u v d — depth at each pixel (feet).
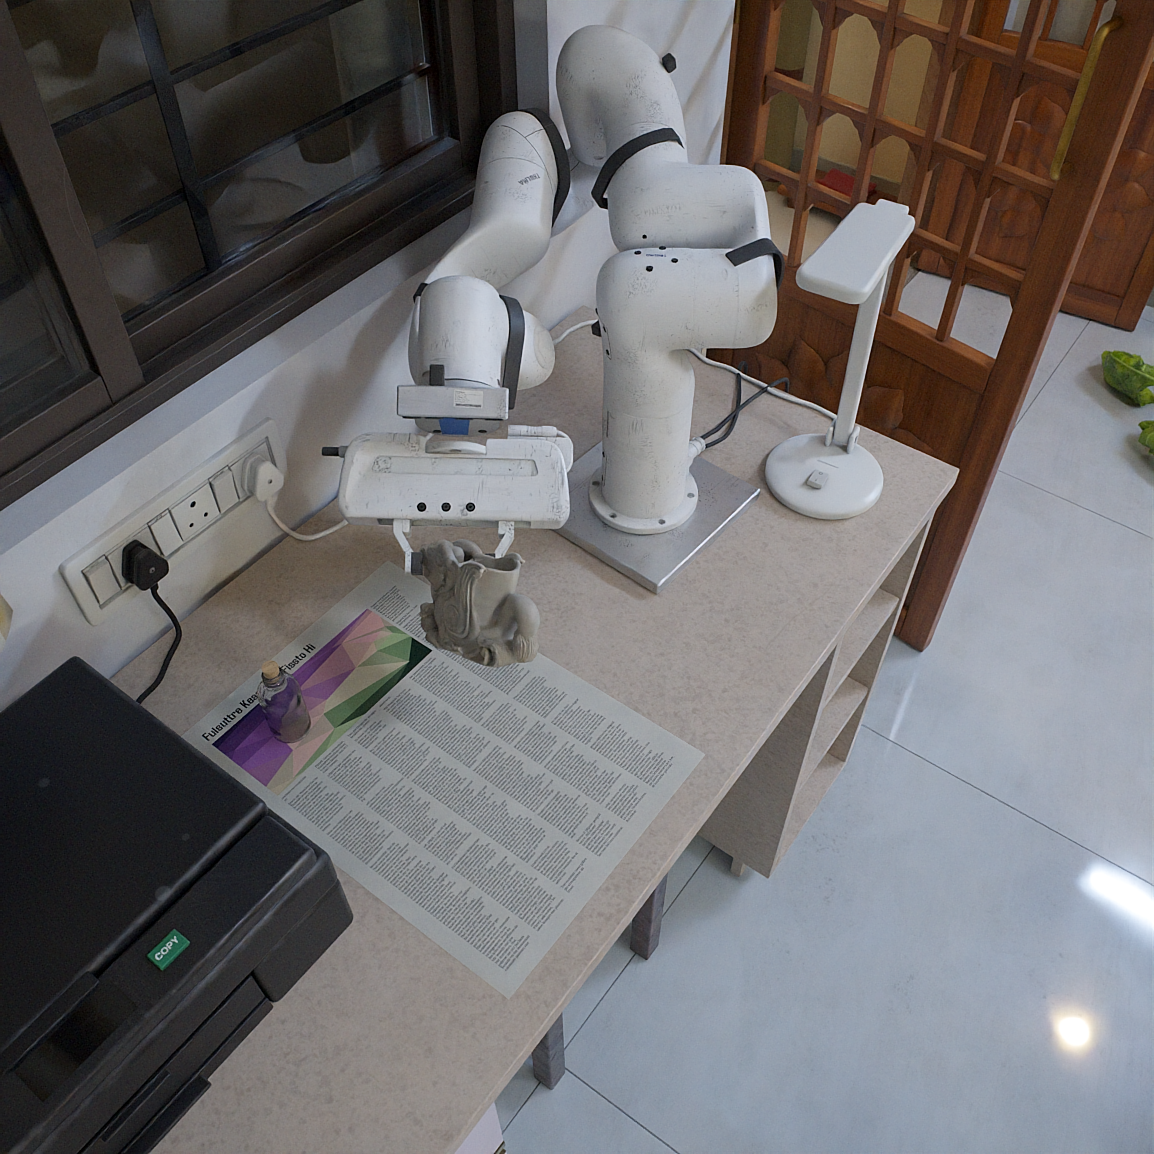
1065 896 5.696
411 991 2.903
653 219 3.438
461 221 4.247
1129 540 7.431
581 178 4.008
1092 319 9.158
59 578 3.270
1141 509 7.634
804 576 3.902
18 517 3.159
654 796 3.305
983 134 8.537
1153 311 9.251
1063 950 5.498
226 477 3.618
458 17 3.925
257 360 3.656
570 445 3.174
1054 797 6.094
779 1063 5.130
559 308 4.934
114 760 2.800
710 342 3.393
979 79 8.238
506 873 3.134
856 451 4.253
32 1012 2.366
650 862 3.161
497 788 3.320
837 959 5.471
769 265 3.324
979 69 8.188
